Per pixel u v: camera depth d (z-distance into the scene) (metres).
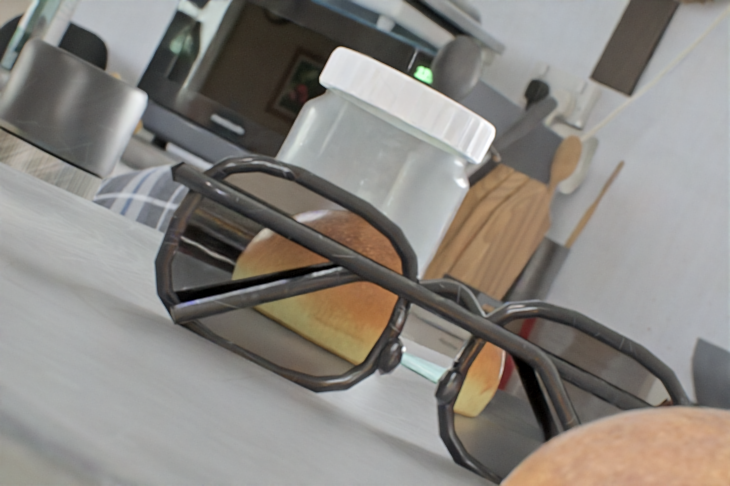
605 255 3.056
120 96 0.858
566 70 3.167
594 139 3.107
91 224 0.614
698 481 0.263
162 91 3.034
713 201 2.990
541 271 2.995
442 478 0.416
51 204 0.610
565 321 0.461
